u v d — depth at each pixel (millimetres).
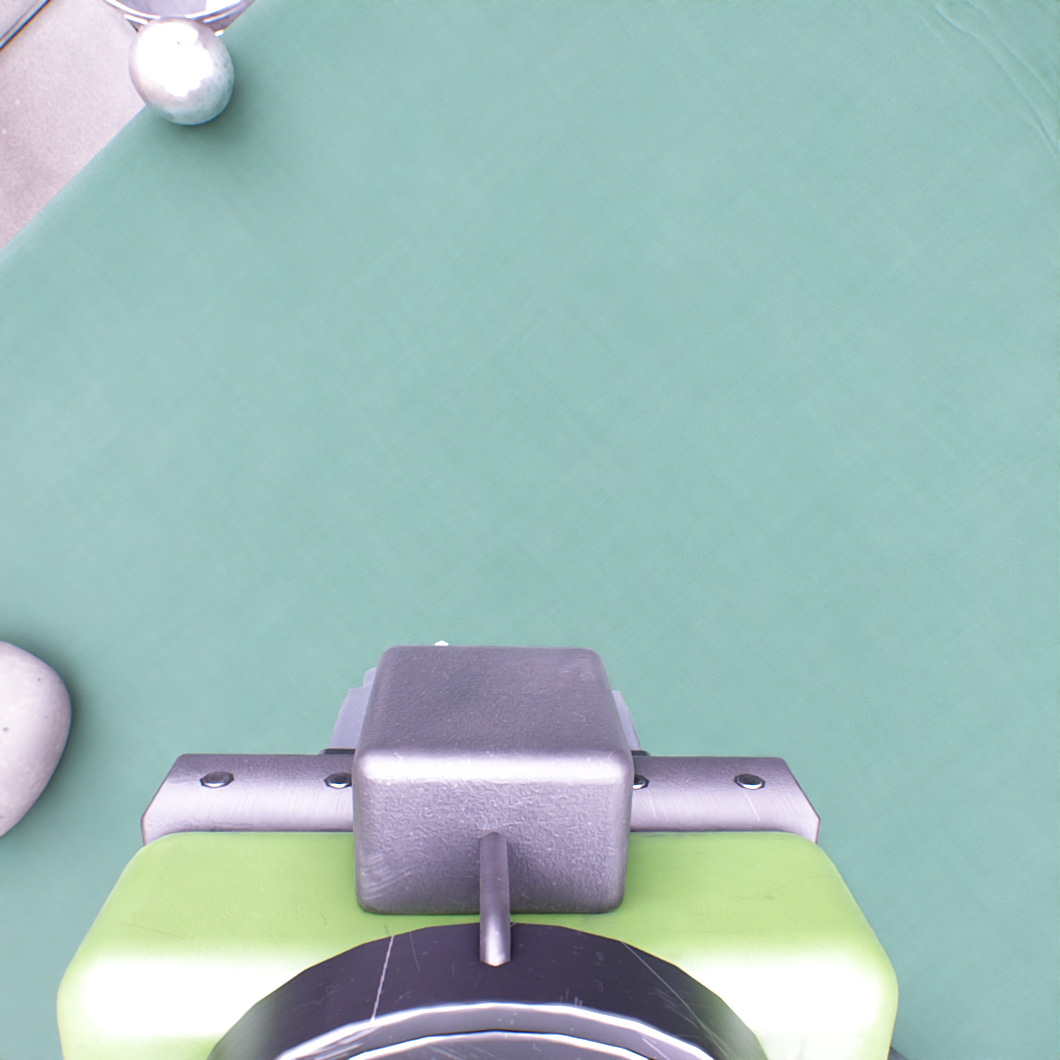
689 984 103
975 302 412
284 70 441
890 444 421
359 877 112
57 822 486
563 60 429
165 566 469
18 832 489
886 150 413
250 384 458
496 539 447
